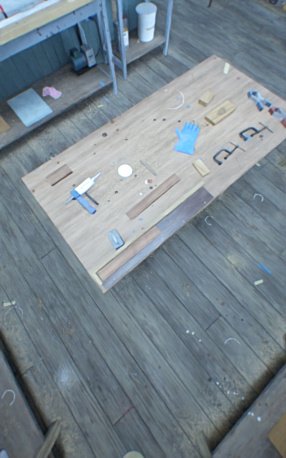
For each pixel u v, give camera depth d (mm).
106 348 1387
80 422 1254
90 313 1465
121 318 1448
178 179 816
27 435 1101
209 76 1035
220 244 1614
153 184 828
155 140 904
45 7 1287
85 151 893
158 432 1228
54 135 2037
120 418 1259
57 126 2076
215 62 1070
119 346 1389
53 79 2059
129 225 770
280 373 1169
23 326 1447
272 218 1677
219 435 1216
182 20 2639
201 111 956
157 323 1432
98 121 2085
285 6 2187
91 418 1259
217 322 1424
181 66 2338
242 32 2523
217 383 1304
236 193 1764
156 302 1479
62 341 1415
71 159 881
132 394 1296
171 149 885
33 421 1121
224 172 839
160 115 954
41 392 1311
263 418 1100
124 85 2256
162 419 1249
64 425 1251
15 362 1372
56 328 1437
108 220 779
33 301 1503
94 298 1499
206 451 1095
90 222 778
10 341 1416
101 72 2077
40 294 1518
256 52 2389
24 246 1649
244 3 2735
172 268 1559
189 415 1252
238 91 994
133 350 1378
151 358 1360
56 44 1941
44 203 811
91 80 2040
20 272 1578
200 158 866
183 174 841
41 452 1039
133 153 883
